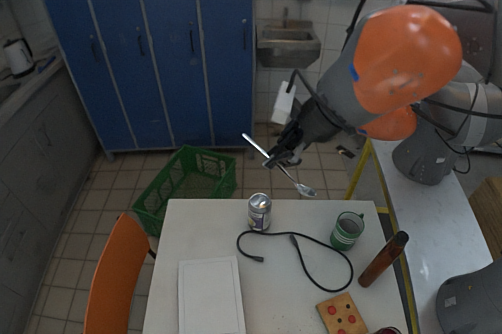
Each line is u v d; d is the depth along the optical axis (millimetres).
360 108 337
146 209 1636
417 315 651
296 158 432
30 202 1318
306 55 1527
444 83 267
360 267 734
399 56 256
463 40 272
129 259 830
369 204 870
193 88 1592
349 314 632
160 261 756
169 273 734
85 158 1887
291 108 412
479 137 425
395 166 1001
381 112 337
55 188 1547
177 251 776
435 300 670
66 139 1632
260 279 722
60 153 1579
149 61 1433
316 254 764
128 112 1722
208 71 1499
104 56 1387
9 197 1155
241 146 1974
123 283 790
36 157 1351
